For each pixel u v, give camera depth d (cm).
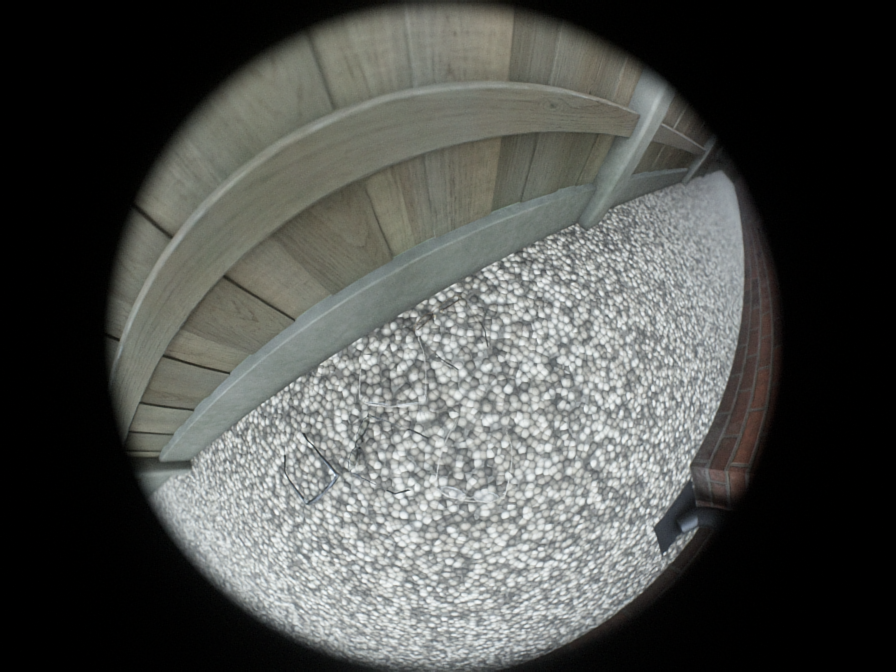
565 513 33.1
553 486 35.6
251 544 29.3
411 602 26.6
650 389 39.6
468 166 24.6
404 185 23.5
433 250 35.5
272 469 38.4
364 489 37.4
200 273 11.9
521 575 28.4
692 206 65.9
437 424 41.3
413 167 21.6
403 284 39.2
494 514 34.7
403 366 45.3
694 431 33.4
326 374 45.5
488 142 21.8
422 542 33.2
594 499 33.3
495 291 49.5
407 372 44.8
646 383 40.2
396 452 39.9
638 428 37.1
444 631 21.8
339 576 28.9
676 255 52.2
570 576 26.2
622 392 40.3
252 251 18.0
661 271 49.9
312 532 33.3
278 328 30.7
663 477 31.4
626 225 56.2
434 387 43.6
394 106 11.2
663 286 48.2
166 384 17.3
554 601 23.4
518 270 51.0
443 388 43.5
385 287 36.8
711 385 36.4
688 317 44.4
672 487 29.6
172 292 10.2
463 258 42.5
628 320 45.5
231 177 9.2
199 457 37.7
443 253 37.5
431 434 40.8
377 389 44.0
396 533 34.0
